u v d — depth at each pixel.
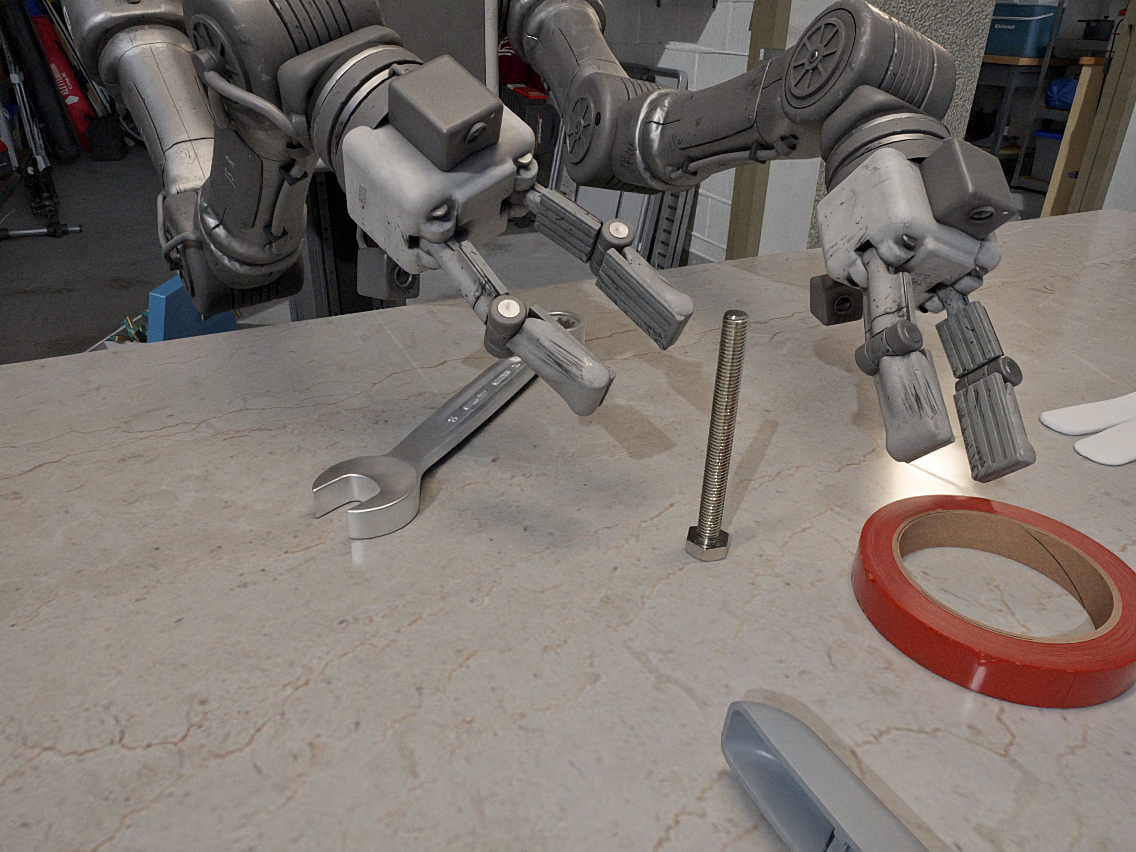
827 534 0.349
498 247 3.504
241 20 0.324
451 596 0.307
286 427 0.426
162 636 0.284
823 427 0.440
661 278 0.328
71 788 0.227
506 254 3.407
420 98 0.300
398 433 0.423
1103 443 0.422
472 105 0.304
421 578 0.317
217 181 0.485
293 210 0.500
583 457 0.405
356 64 0.325
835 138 0.406
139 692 0.260
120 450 0.400
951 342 0.376
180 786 0.229
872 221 0.357
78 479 0.375
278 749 0.242
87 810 0.221
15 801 0.223
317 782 0.232
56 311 2.686
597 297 0.628
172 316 1.920
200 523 0.346
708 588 0.315
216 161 0.468
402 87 0.301
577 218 0.335
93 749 0.240
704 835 0.220
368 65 0.325
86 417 0.431
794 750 0.209
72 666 0.269
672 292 0.324
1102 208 2.982
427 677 0.270
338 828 0.219
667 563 0.329
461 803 0.227
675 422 0.441
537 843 0.217
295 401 0.454
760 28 2.152
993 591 0.316
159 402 0.449
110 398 0.452
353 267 1.090
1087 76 3.242
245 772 0.234
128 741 0.243
